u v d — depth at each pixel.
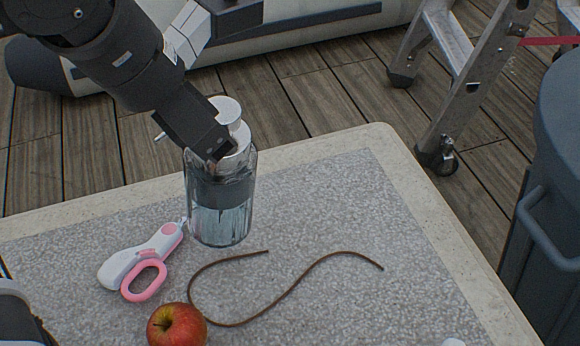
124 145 1.716
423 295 0.598
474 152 1.626
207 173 0.498
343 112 1.785
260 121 1.771
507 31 1.272
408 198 0.705
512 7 1.239
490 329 0.562
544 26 2.161
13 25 0.286
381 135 0.795
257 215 0.694
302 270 0.631
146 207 0.711
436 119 1.475
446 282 0.608
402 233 0.663
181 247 0.661
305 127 1.751
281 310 0.593
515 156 1.606
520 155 1.608
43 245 0.669
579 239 0.633
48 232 0.684
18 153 1.714
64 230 0.686
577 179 0.585
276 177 0.741
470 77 1.373
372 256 0.640
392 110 1.783
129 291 0.616
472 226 1.422
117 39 0.323
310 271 0.629
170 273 0.634
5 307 0.428
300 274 0.627
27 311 0.445
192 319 0.522
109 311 0.597
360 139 0.791
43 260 0.651
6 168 1.666
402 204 0.697
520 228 0.811
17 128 1.811
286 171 0.748
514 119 1.729
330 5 1.880
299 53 2.051
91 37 0.314
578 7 1.684
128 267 0.620
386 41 2.091
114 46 0.330
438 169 1.527
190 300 0.601
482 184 1.534
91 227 0.689
